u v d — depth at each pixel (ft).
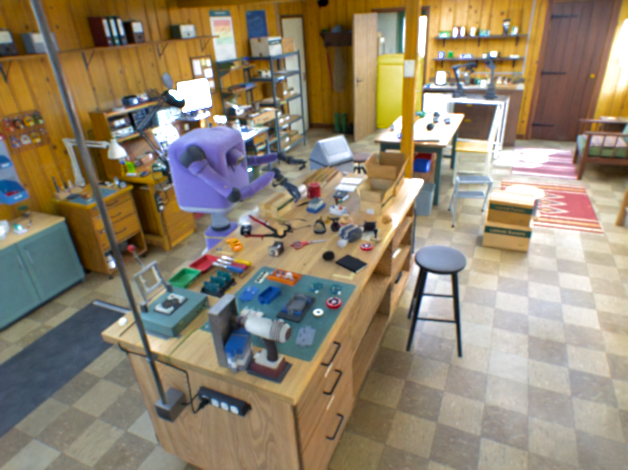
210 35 17.323
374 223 7.728
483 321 9.813
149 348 5.124
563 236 13.178
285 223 8.318
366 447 7.123
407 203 8.890
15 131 10.954
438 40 22.262
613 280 11.000
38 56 10.610
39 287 10.886
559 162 19.200
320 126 27.247
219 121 16.788
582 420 7.384
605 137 16.198
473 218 14.590
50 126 11.823
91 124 12.974
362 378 7.978
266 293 6.215
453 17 21.498
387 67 24.549
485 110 21.235
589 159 16.730
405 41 12.947
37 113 11.393
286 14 22.568
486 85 21.167
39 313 10.929
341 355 6.271
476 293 10.779
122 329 5.668
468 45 21.788
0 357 9.528
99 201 4.190
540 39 20.418
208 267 6.798
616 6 18.694
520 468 6.676
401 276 10.951
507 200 12.127
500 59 20.872
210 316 4.621
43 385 8.698
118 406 8.140
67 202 11.299
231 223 9.362
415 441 7.178
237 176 8.553
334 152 14.326
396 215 8.399
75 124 3.834
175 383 5.737
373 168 9.084
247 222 8.443
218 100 18.401
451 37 21.317
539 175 17.872
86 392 8.491
